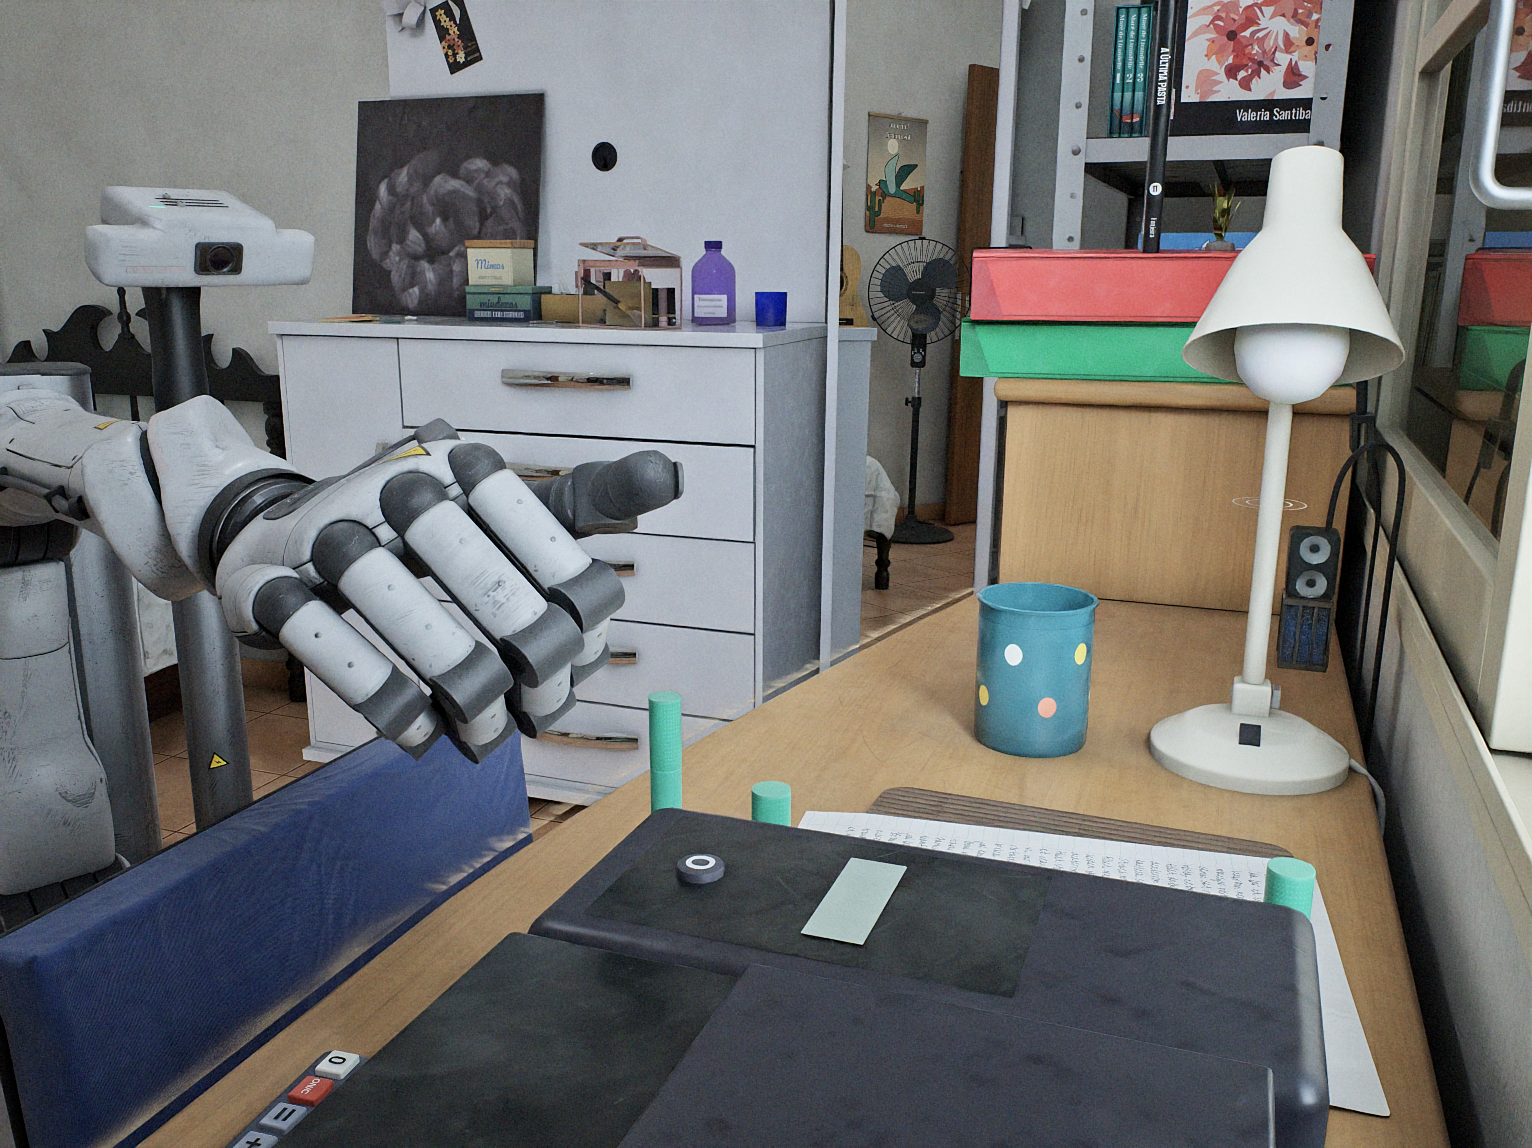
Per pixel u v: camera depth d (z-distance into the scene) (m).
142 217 0.997
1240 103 1.421
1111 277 1.171
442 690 0.450
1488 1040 0.531
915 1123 0.274
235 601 0.476
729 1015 0.313
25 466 0.747
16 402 0.824
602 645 0.501
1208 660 1.059
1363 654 1.009
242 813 0.670
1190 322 1.177
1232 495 1.189
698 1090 0.285
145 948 0.576
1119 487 1.222
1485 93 0.569
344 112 3.064
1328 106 1.390
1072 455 1.231
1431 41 1.098
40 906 0.980
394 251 2.968
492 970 0.342
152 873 0.602
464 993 0.331
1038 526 1.258
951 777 0.817
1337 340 0.694
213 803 1.178
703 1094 0.284
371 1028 0.549
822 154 2.639
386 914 0.729
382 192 2.969
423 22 2.884
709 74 2.684
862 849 0.413
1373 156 1.485
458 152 2.893
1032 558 1.267
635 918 0.369
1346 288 0.676
